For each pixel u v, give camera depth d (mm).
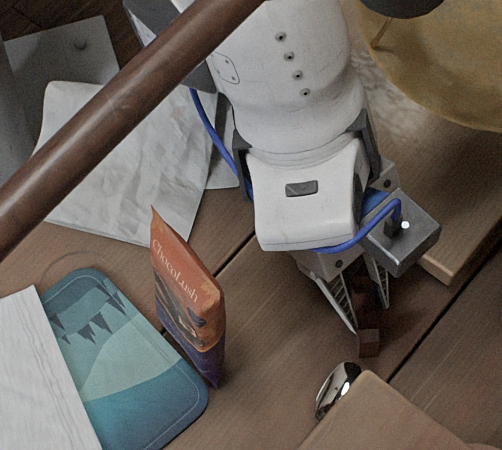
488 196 972
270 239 755
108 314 957
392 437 520
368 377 532
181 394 928
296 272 980
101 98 378
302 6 685
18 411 916
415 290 974
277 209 757
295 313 964
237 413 926
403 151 989
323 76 718
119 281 974
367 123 759
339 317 963
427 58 742
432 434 521
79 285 968
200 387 931
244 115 755
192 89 832
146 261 983
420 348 952
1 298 966
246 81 715
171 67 385
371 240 781
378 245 779
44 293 964
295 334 956
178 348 950
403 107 1008
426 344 953
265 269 981
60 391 924
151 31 756
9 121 1672
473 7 763
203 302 781
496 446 916
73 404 919
